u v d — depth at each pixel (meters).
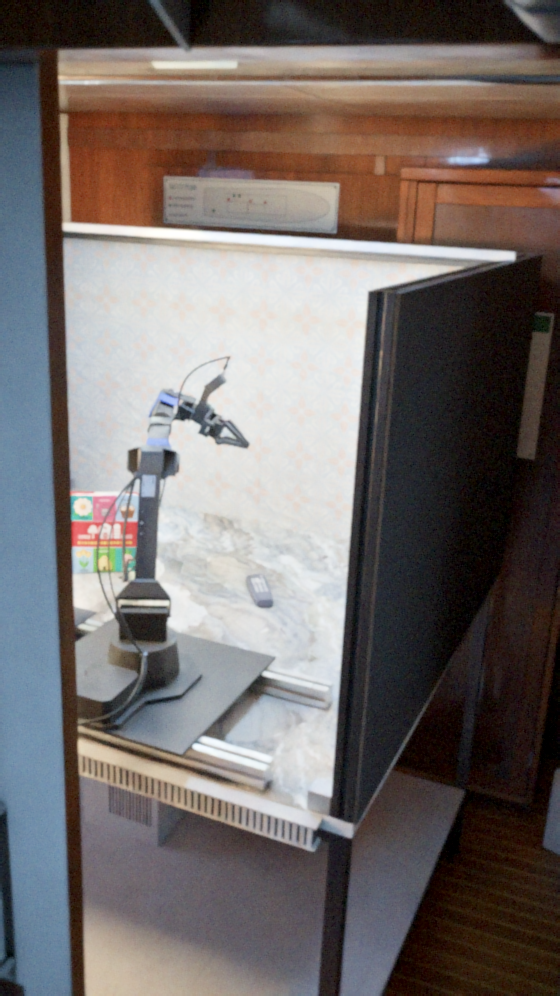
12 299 0.860
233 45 0.645
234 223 3.077
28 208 0.827
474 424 1.766
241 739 1.642
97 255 2.685
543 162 2.699
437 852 2.376
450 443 1.596
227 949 2.044
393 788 2.625
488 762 2.812
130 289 2.671
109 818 2.391
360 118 2.854
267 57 0.684
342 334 2.448
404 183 2.424
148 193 3.164
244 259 2.502
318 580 2.330
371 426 1.250
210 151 3.055
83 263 2.711
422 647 1.666
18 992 1.138
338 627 2.082
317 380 2.513
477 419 1.785
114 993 1.920
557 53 0.606
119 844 2.354
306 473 2.604
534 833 2.816
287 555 2.481
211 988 1.943
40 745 1.009
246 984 1.956
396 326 1.189
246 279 2.516
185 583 2.277
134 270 2.649
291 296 2.477
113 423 2.824
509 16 0.577
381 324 1.206
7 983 1.141
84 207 3.286
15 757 1.028
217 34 0.647
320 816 1.455
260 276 2.497
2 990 1.149
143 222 3.201
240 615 2.119
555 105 2.292
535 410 2.468
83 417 2.863
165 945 2.047
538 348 2.420
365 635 1.333
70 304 2.769
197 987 1.943
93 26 0.678
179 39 0.648
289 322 2.500
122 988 1.933
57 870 1.054
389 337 1.197
